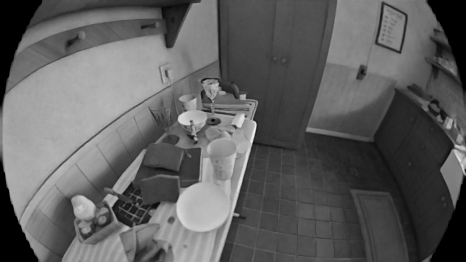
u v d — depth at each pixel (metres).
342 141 1.980
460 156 0.460
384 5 0.953
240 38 1.223
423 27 0.811
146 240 0.269
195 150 0.490
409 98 1.169
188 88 0.951
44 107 0.235
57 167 0.287
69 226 0.300
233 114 0.792
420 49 1.003
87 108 0.373
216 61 1.311
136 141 0.602
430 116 0.846
